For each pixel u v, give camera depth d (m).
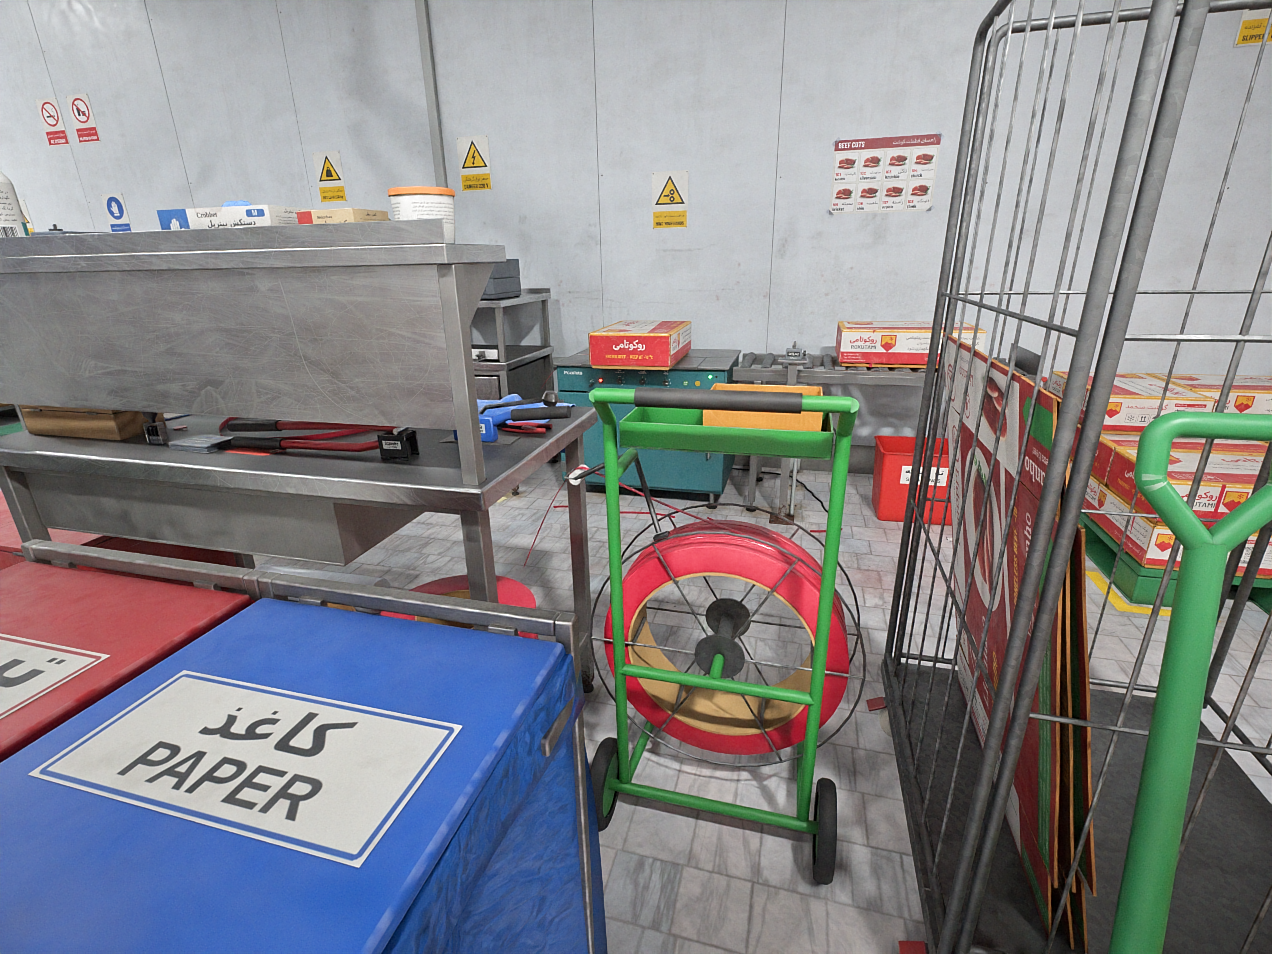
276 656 0.605
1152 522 2.194
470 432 1.048
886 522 3.008
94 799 0.447
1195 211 2.851
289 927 0.357
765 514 3.132
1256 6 1.064
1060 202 2.976
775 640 2.109
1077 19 0.724
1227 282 2.907
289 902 0.371
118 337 1.191
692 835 1.406
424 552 2.804
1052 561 0.723
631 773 1.449
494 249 1.075
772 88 3.138
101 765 0.476
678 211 3.455
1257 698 1.791
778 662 1.995
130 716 0.528
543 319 3.694
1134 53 2.726
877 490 3.058
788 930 1.205
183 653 0.613
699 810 1.469
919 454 1.460
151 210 4.411
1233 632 1.376
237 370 1.139
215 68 3.917
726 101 3.213
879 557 2.666
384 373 1.054
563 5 3.268
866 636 2.120
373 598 0.675
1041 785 0.929
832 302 3.400
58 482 1.443
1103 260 0.610
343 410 1.104
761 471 3.724
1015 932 1.002
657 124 3.338
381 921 0.360
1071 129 2.873
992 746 0.819
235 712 0.530
